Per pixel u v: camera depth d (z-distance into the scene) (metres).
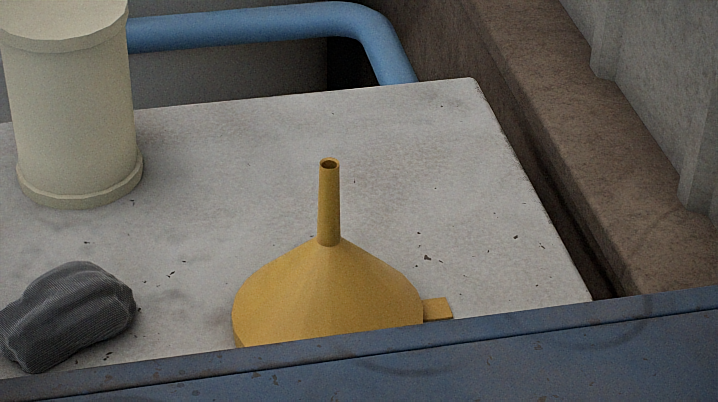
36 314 0.973
